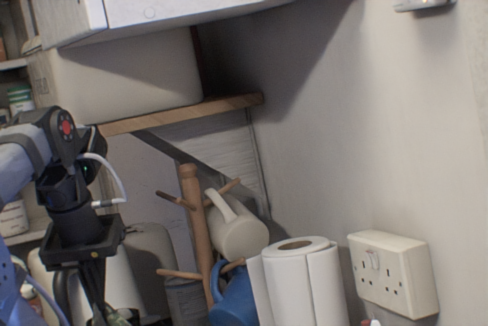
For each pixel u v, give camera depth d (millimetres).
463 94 987
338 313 1279
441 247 1104
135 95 1495
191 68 1524
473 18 909
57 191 1230
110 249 1262
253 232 1449
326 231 1419
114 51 1481
